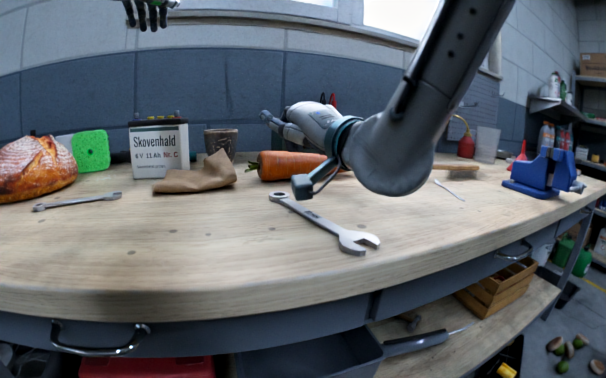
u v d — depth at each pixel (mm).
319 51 831
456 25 140
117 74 634
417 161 208
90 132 487
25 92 507
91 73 598
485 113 1152
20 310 126
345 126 278
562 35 1367
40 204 278
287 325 295
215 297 190
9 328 161
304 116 330
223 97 776
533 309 876
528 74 1265
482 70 1071
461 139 1034
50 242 200
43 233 213
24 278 135
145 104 696
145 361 493
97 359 443
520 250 479
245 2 754
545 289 996
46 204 280
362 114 952
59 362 496
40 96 539
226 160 449
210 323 259
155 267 201
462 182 569
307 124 323
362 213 358
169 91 712
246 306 202
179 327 247
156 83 690
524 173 521
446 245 269
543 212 371
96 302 155
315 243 270
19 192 276
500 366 784
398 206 391
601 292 1089
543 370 719
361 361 722
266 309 209
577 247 898
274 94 828
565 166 410
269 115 376
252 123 833
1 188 247
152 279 184
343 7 865
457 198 442
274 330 291
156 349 245
